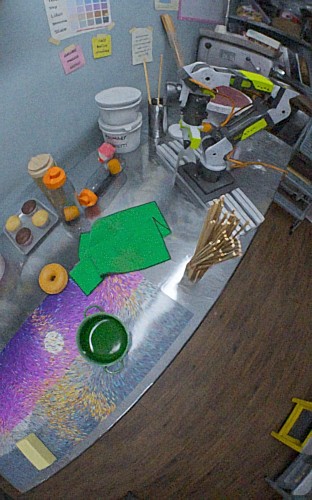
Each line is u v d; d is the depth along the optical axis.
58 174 0.486
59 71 0.499
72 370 0.492
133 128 0.717
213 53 0.808
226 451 0.973
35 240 0.655
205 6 0.566
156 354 0.515
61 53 0.440
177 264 0.620
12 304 0.565
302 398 1.091
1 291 0.581
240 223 0.642
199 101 0.399
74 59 0.497
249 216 0.671
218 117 0.882
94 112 0.778
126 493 0.793
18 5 0.166
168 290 0.589
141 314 0.560
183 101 0.408
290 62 0.763
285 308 1.432
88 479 0.858
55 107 0.609
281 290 1.495
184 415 1.138
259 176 0.778
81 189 0.742
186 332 0.540
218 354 1.319
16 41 0.286
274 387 1.174
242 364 1.277
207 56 0.784
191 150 0.576
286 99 0.353
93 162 0.802
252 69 0.757
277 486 0.557
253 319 1.412
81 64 0.536
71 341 0.526
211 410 1.144
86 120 0.778
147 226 0.662
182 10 0.541
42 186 0.592
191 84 0.354
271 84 0.324
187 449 1.010
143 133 0.883
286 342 1.317
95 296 0.580
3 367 0.477
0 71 0.335
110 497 0.770
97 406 0.451
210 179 0.661
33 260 0.627
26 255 0.634
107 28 0.458
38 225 0.635
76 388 0.470
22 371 0.479
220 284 0.594
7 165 0.608
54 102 0.589
